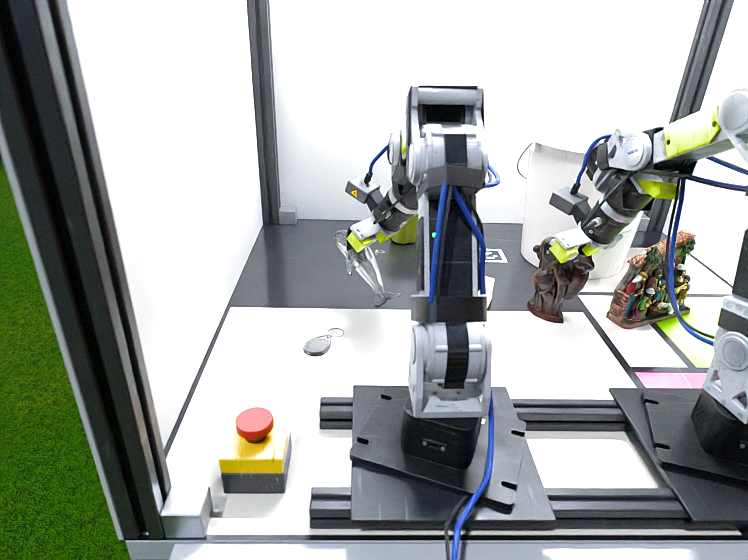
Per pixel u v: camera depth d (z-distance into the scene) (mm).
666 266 708
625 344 863
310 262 1096
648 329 905
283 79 1154
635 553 535
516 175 1268
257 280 1019
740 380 555
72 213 364
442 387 540
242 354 807
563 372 791
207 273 806
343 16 1099
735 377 561
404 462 569
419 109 581
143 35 553
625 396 691
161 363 621
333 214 1305
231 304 937
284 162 1241
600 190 793
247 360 794
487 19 1107
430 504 533
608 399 694
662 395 681
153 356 596
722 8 1078
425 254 549
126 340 444
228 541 531
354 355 813
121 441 477
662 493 561
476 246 553
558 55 1143
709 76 1132
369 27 1110
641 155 667
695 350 853
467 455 555
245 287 993
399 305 951
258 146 1182
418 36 1120
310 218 1308
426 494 544
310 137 1215
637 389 704
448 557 476
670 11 1108
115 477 485
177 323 674
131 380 444
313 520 540
